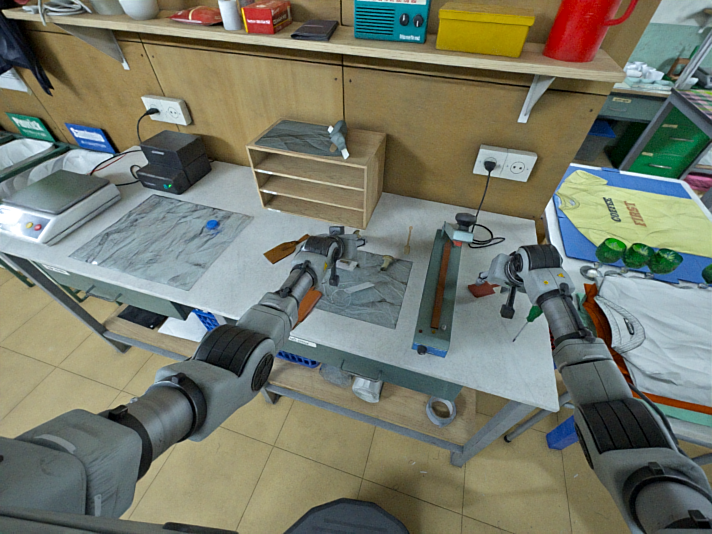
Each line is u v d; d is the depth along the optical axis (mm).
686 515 243
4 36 1171
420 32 730
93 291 1053
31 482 176
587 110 855
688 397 670
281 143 968
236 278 898
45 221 955
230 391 363
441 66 881
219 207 1129
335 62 953
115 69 1196
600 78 631
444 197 1176
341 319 811
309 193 1056
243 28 820
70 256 942
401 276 919
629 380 720
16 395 1421
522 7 705
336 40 751
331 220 1081
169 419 290
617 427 363
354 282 899
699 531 220
